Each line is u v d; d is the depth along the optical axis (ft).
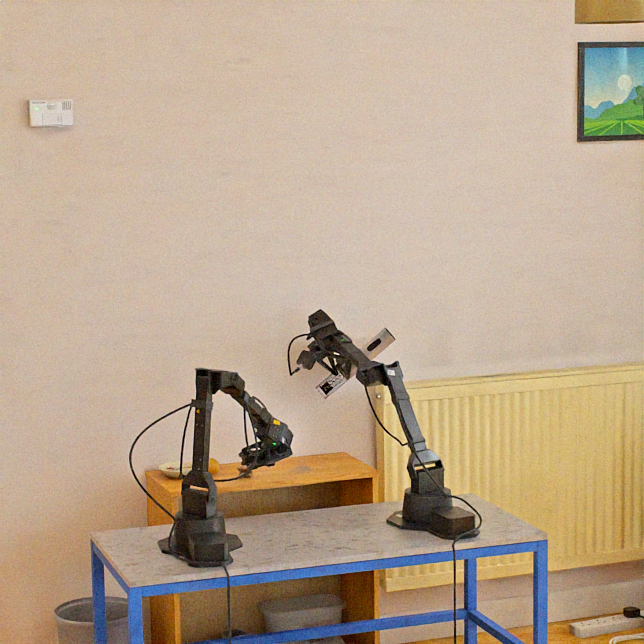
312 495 15.948
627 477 16.881
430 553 13.563
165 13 14.902
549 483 16.583
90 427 15.142
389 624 15.123
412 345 16.165
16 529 15.021
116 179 14.937
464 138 16.081
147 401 15.300
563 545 16.709
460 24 15.916
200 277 15.327
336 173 15.666
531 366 16.652
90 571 15.314
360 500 15.528
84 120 14.769
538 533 13.899
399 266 16.012
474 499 15.082
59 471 15.092
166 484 14.814
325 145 15.592
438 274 16.167
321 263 15.727
